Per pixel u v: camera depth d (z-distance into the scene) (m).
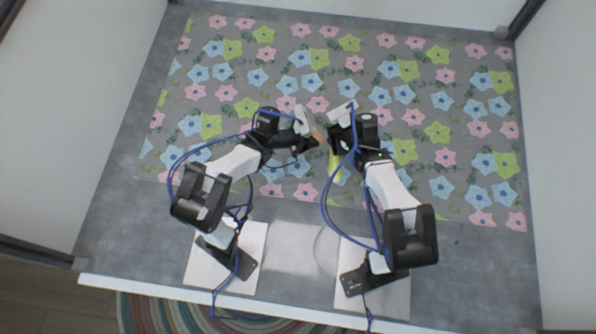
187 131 1.268
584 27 1.022
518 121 1.278
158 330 1.726
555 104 1.106
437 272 1.082
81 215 1.133
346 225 1.138
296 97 1.320
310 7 1.461
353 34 1.432
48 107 0.940
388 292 1.052
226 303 1.054
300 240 1.120
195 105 1.309
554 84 1.124
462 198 1.169
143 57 1.369
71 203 1.079
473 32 1.434
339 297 1.048
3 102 0.809
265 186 1.188
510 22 1.384
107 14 1.125
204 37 1.429
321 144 1.246
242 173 0.859
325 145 1.245
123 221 1.146
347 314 1.038
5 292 1.801
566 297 0.947
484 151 1.233
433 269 1.085
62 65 0.968
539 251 1.085
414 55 1.391
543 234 1.077
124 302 1.775
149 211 1.158
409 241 0.704
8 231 0.869
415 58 1.385
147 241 1.121
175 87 1.340
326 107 1.298
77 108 1.049
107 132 1.208
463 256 1.099
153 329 1.728
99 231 1.134
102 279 1.081
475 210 1.154
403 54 1.393
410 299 1.053
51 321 1.748
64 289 1.805
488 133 1.260
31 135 0.898
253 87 1.338
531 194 1.165
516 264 1.089
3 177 0.835
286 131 1.009
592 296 0.863
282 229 1.134
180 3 1.495
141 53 1.351
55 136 0.978
